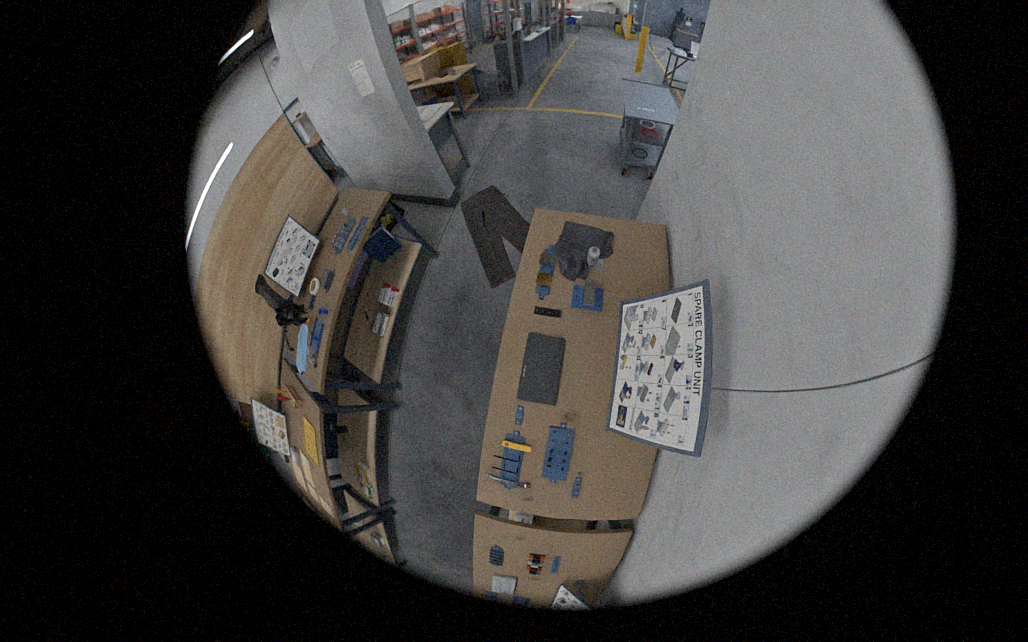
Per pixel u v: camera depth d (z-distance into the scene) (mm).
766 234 387
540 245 971
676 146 1041
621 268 918
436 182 1826
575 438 547
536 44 3714
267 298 357
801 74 219
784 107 301
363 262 1551
